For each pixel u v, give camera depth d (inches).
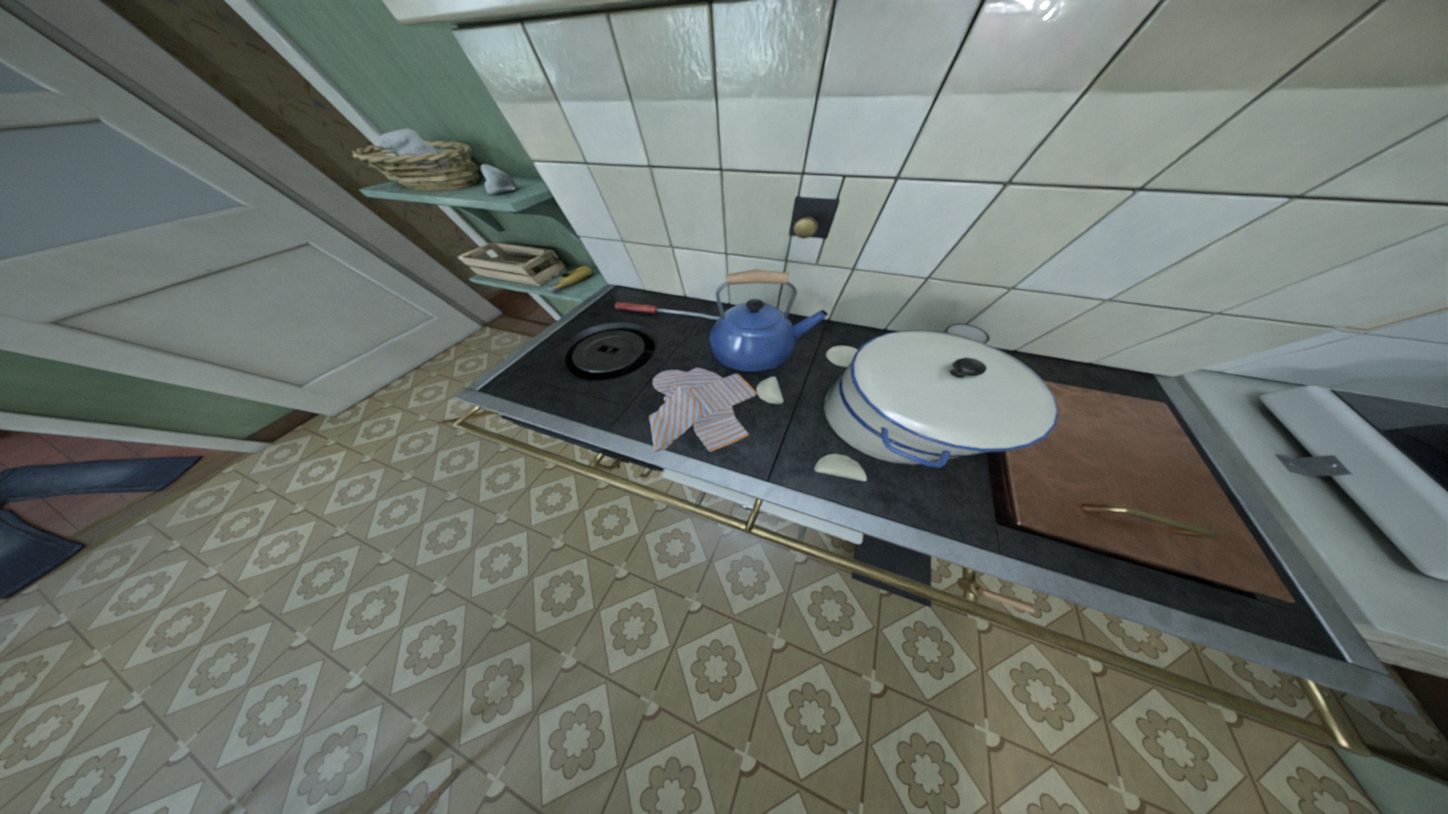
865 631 33.18
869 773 26.66
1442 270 11.13
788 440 17.37
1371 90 8.31
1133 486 13.92
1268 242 11.90
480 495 45.39
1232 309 14.58
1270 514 13.78
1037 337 20.00
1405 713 27.86
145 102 32.89
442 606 36.14
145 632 35.48
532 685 31.24
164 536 42.97
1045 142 11.25
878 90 11.34
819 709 29.37
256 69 39.63
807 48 10.89
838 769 26.87
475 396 20.56
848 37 10.36
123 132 31.97
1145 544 12.33
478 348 69.36
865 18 9.87
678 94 13.44
